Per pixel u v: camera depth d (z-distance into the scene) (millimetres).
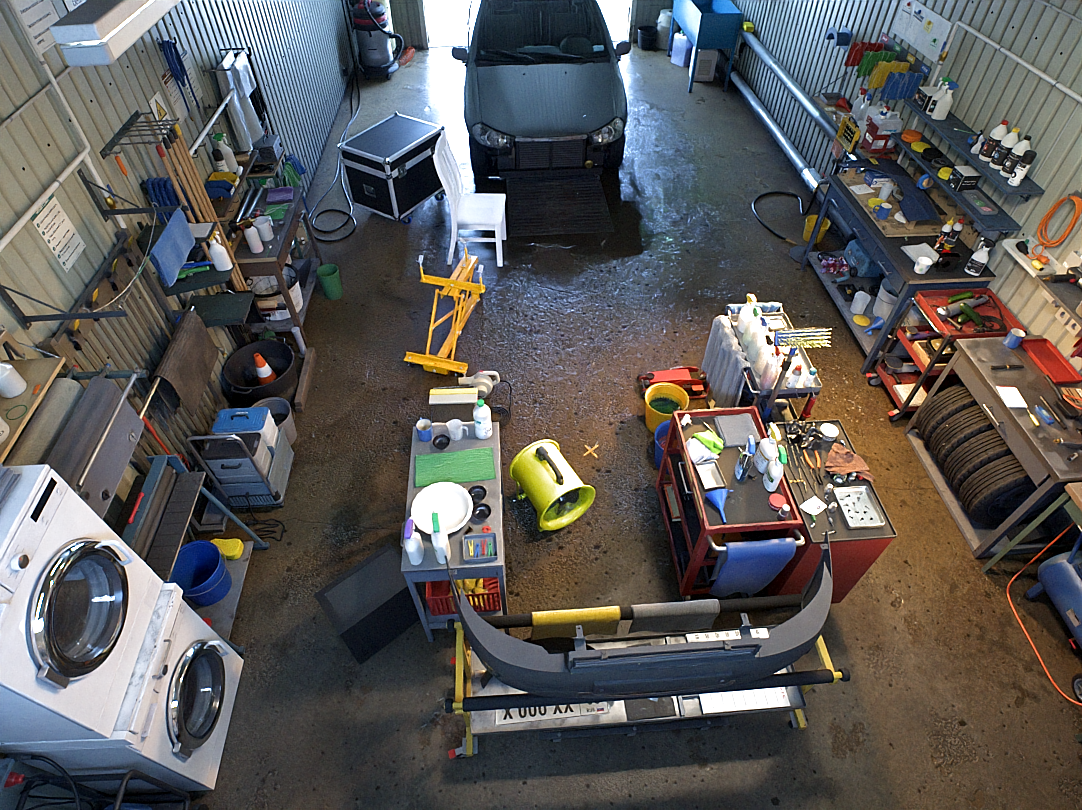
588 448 4173
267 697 3119
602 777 2870
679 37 9432
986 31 3898
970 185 3976
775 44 6944
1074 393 3316
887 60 4856
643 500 3896
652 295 5271
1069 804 2746
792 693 2831
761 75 7374
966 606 3399
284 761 2921
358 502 3905
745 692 2811
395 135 5724
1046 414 3191
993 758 2886
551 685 2268
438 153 4913
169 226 2931
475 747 2841
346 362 4756
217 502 3304
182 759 2581
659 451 3904
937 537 3692
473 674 2907
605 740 2977
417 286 5382
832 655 3234
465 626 2375
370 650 3190
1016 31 3667
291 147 6015
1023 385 3363
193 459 3724
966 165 4183
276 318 4784
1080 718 2992
